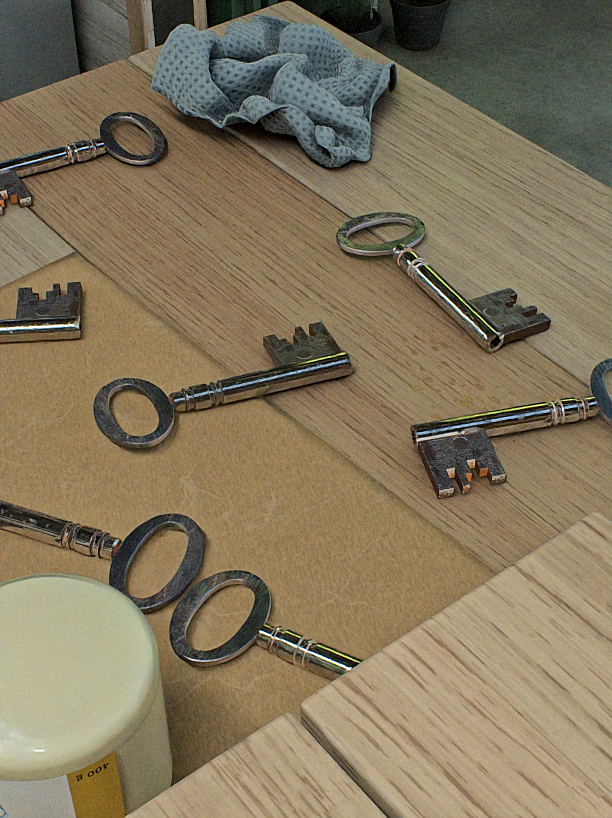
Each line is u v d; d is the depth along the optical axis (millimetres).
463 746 299
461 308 698
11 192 789
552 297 724
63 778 408
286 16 964
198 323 710
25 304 708
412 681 311
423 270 722
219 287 733
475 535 599
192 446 641
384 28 2683
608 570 336
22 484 623
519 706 306
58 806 417
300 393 669
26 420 655
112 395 668
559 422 650
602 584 332
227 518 607
